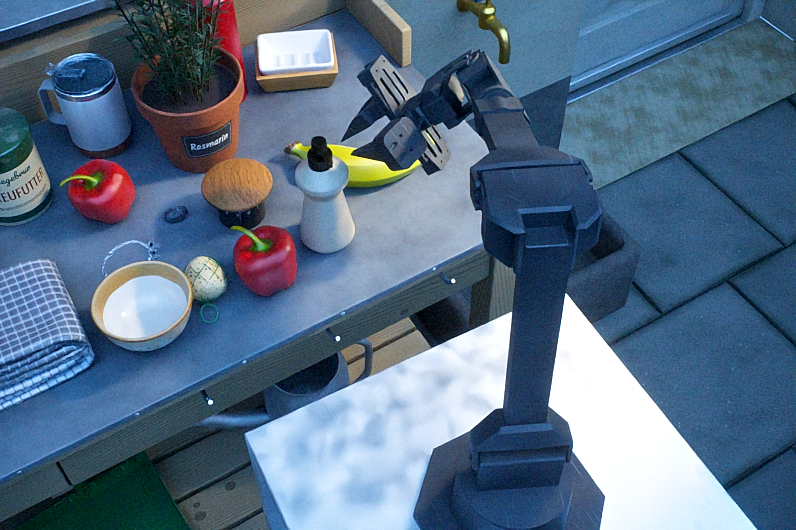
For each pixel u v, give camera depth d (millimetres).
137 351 1168
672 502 1090
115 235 1286
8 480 1076
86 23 1497
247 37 1528
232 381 1252
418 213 1305
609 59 2745
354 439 1144
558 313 828
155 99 1296
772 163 2565
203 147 1307
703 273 2333
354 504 1092
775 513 1944
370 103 1145
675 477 1110
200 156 1322
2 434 1099
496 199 784
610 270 2098
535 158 843
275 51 1486
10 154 1213
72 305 1183
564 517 1014
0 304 1129
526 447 954
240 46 1402
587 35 2615
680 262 2355
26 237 1286
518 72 2152
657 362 2172
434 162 1144
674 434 1144
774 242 2392
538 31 2093
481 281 1459
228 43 1359
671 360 2175
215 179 1257
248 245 1197
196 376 1144
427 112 1092
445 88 1083
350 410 1169
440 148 1165
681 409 2096
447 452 1122
